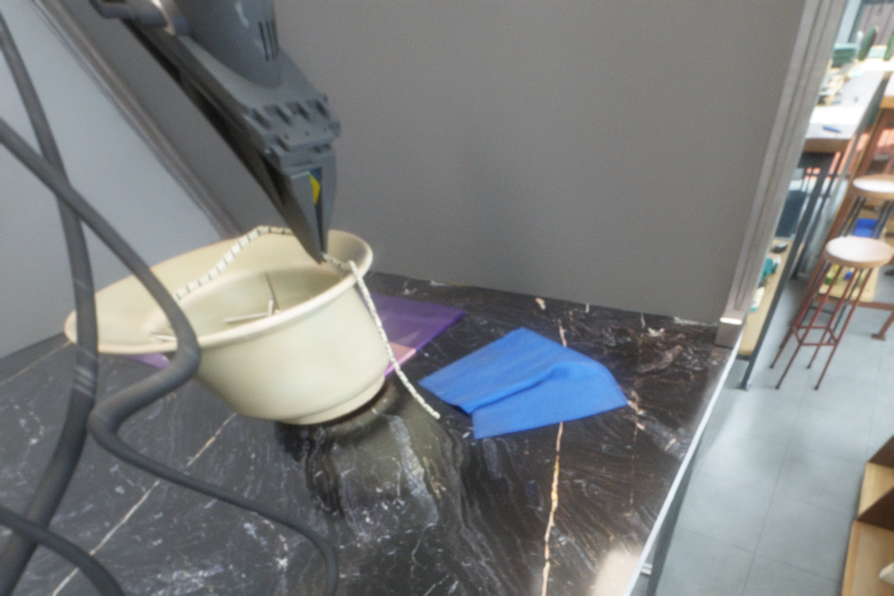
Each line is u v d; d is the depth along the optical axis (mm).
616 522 250
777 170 267
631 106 282
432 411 317
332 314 272
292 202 242
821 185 1105
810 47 219
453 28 286
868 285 1915
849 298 1750
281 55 203
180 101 429
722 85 255
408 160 381
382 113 355
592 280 409
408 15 290
